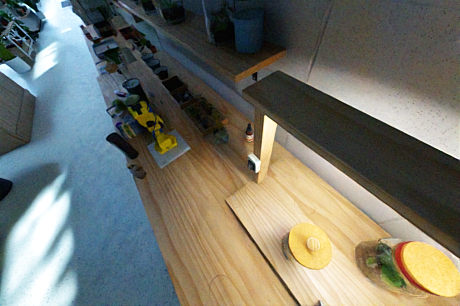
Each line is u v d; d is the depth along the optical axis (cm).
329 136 19.6
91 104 270.9
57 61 398.6
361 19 27.9
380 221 49.5
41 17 690.1
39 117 266.7
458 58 22.1
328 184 58.3
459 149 26.9
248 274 46.3
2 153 223.2
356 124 20.2
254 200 56.0
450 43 22.0
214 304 43.5
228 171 66.1
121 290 121.3
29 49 428.1
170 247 52.6
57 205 168.9
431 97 26.2
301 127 20.9
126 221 150.8
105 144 212.4
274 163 63.3
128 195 165.9
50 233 152.7
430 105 26.8
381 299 38.9
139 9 84.6
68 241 146.5
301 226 37.8
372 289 40.1
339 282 41.5
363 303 38.9
